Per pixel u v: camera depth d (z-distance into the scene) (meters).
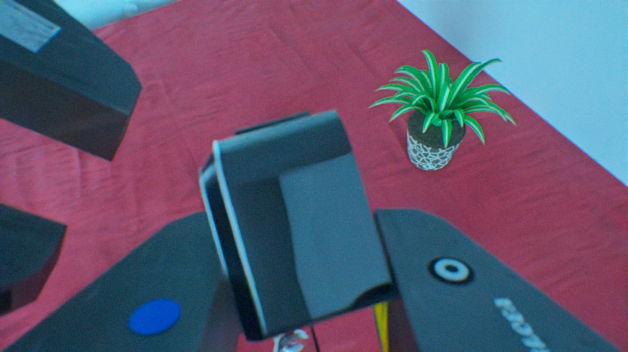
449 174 0.567
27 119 0.107
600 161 0.561
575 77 0.540
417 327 0.062
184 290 0.070
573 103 0.559
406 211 0.095
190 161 0.606
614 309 0.453
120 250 0.528
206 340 0.063
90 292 0.070
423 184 0.560
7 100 0.102
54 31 0.100
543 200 0.536
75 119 0.104
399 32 0.753
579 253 0.492
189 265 0.076
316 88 0.680
